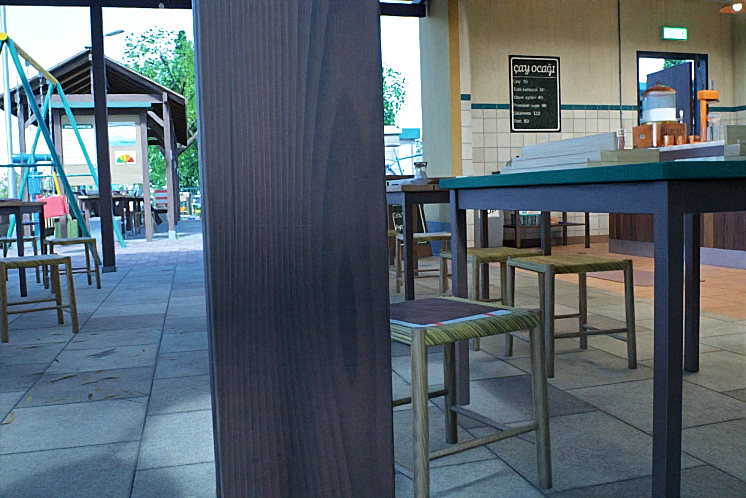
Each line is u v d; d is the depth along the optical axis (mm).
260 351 358
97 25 5695
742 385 1954
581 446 1545
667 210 1055
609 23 7124
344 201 365
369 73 364
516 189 1529
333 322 367
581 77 7074
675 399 1081
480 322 1240
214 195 347
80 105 9731
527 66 6897
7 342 2932
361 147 365
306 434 367
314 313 364
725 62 7553
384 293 374
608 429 1647
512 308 1369
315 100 357
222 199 348
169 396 2055
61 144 9823
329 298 366
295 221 359
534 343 1314
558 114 7024
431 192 2906
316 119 358
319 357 367
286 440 365
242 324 355
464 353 1871
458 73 6074
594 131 7155
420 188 2858
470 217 6192
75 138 9891
